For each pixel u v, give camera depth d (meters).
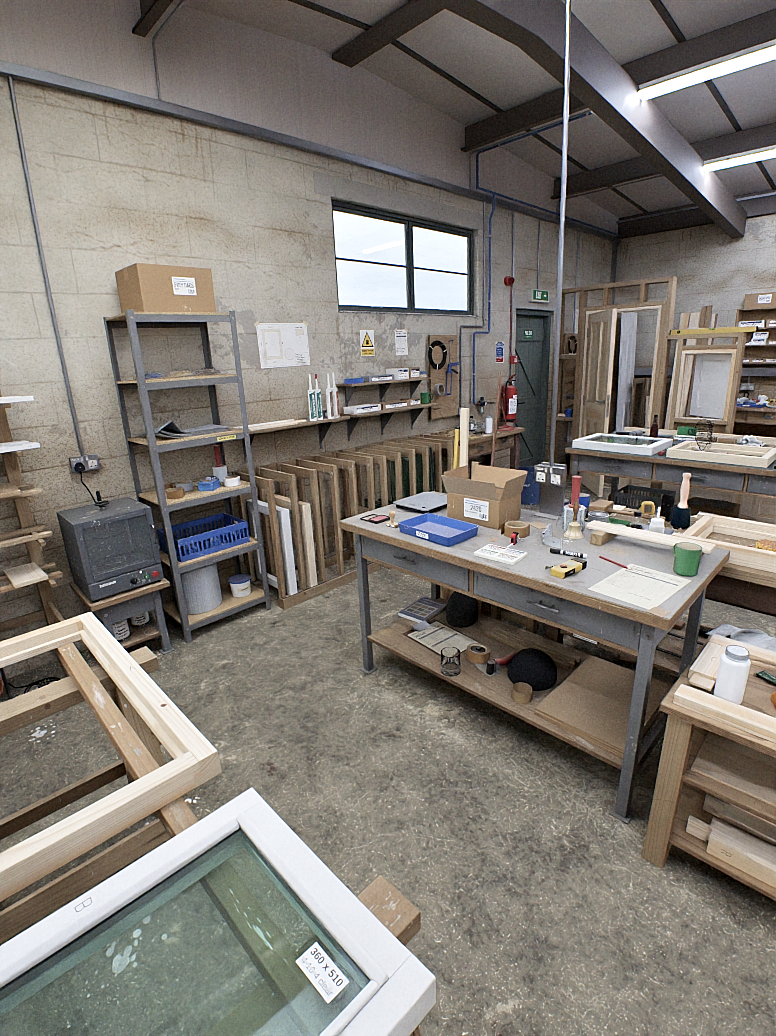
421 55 3.430
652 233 6.492
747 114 4.006
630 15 2.959
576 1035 1.182
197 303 2.777
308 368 3.770
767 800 1.353
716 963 1.307
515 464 5.265
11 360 2.510
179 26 2.713
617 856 1.635
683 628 2.556
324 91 3.410
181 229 2.956
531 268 5.524
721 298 6.144
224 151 3.034
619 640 1.628
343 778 2.019
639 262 6.704
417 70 3.606
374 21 3.070
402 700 2.472
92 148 2.561
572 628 1.748
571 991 1.275
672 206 6.220
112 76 2.550
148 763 1.072
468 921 1.466
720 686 1.406
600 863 1.615
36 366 2.591
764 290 5.812
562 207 1.986
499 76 3.658
